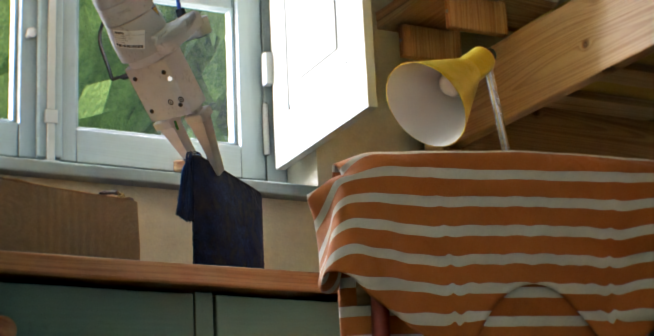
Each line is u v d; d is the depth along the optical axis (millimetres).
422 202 1562
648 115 2886
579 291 1581
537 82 2512
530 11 2932
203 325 1813
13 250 1845
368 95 2415
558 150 2874
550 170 1607
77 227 1915
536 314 1564
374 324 1539
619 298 1583
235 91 2794
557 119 2893
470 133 2675
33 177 2435
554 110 2895
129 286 1783
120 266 1750
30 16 2627
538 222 1585
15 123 2563
